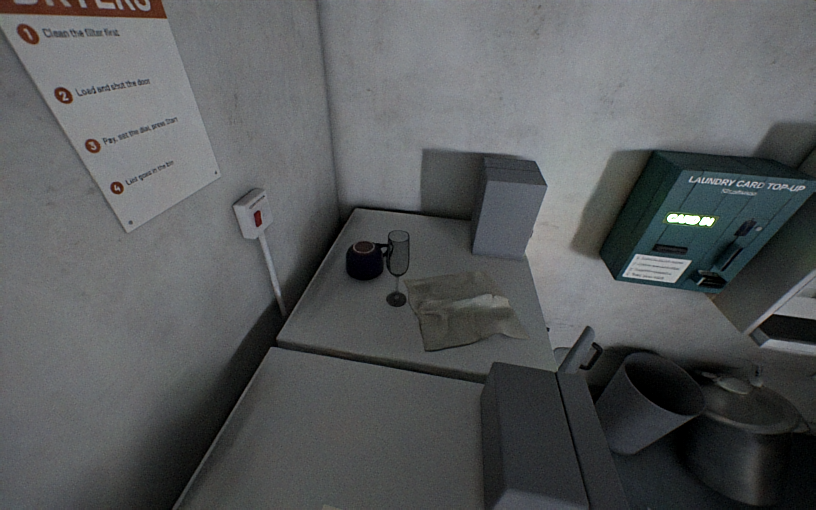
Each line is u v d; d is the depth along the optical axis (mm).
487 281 918
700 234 936
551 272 1321
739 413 1253
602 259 1185
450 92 979
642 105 909
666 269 1027
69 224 365
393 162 1152
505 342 744
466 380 697
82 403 404
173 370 545
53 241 352
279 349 711
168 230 499
